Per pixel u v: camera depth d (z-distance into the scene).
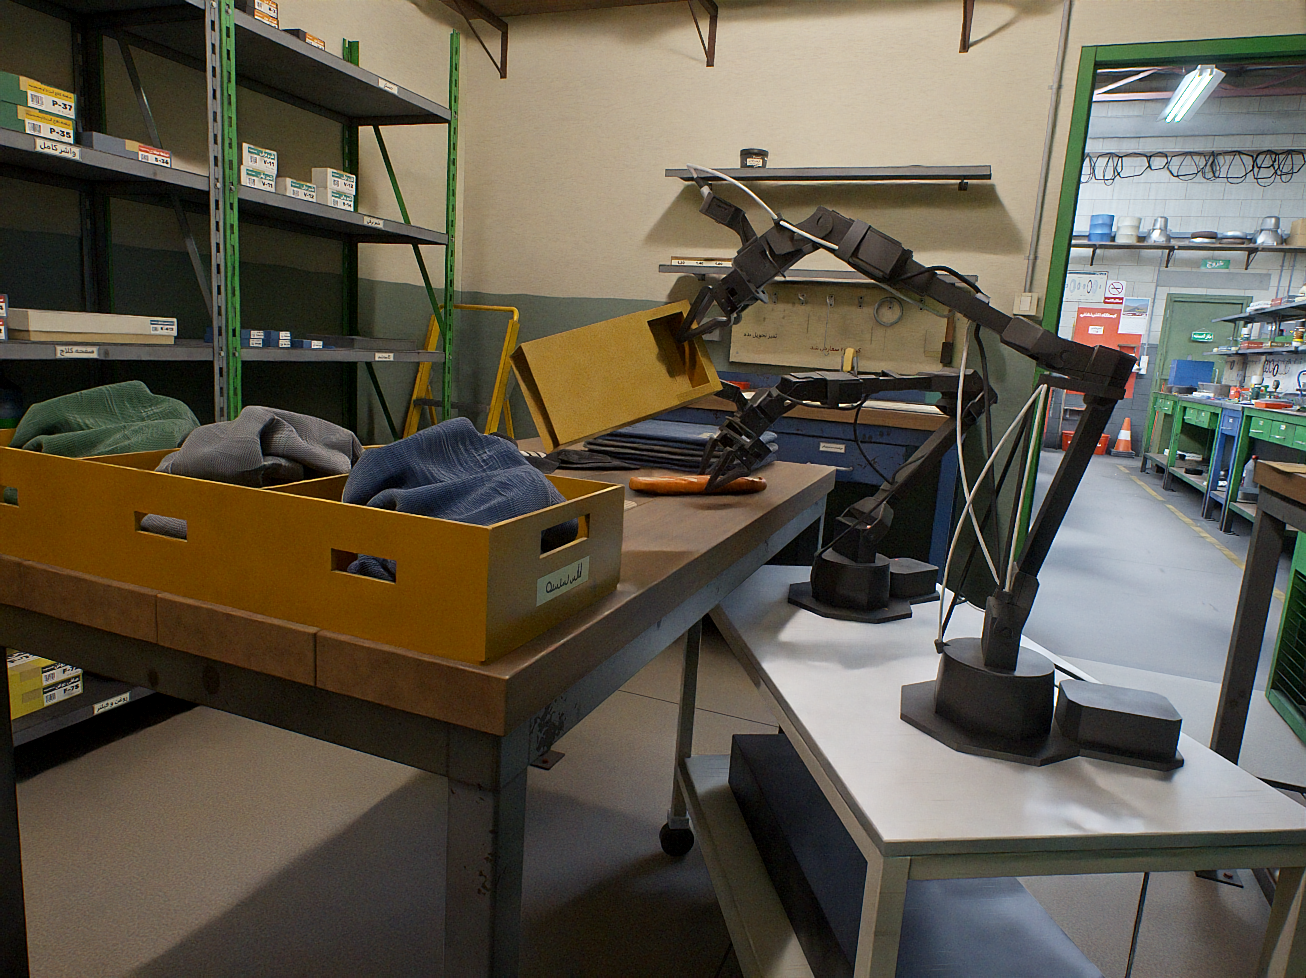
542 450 1.720
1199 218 10.293
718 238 3.281
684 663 1.648
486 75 3.554
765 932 1.193
